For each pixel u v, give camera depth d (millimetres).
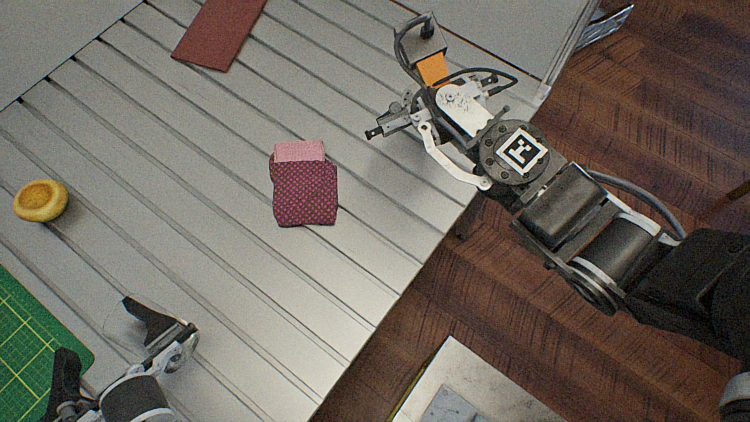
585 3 640
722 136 1623
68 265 687
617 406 1272
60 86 831
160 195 733
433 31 447
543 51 771
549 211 418
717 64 1752
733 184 1546
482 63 837
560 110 1672
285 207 709
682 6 1874
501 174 420
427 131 454
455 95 445
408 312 1380
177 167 753
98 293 670
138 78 828
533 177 416
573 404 1275
